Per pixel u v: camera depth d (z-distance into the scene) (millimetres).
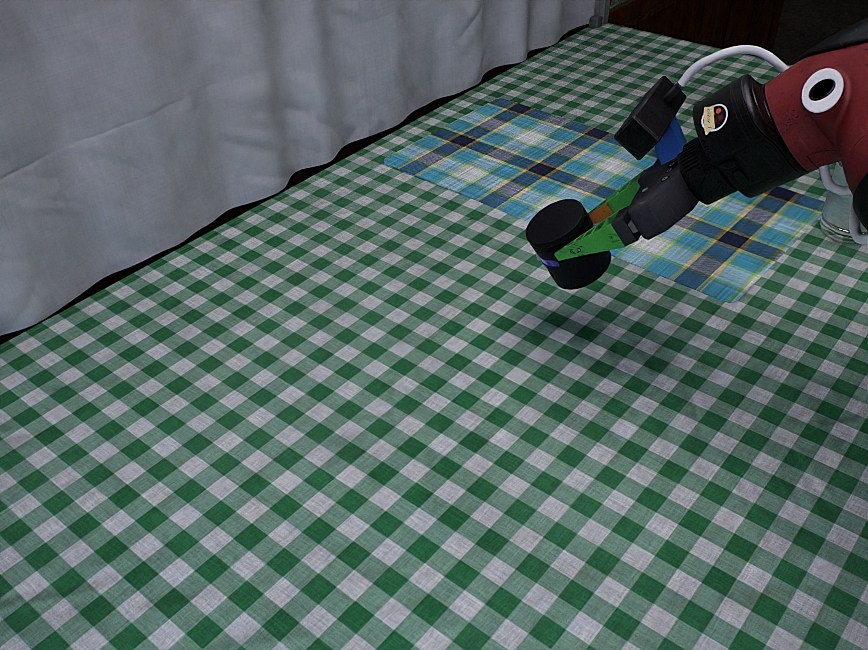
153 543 709
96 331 932
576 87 1409
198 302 969
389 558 691
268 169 1133
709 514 718
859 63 629
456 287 980
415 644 631
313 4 1091
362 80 1230
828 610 645
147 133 970
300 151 1194
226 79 1035
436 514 725
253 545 705
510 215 1100
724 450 774
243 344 909
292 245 1057
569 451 778
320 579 677
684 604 652
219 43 1008
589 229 827
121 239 1005
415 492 745
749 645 624
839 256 1010
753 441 782
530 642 630
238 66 1035
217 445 794
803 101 647
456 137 1274
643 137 703
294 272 1011
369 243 1057
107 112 925
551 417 812
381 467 768
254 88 1063
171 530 719
